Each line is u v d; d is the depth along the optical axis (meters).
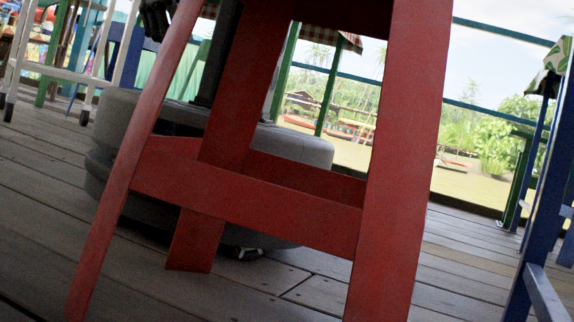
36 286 0.607
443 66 0.502
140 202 0.894
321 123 2.734
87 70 6.986
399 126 0.475
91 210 1.020
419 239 0.493
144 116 0.533
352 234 0.461
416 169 0.487
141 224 1.023
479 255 1.631
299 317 0.754
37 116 2.215
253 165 0.796
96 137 0.968
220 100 0.755
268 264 0.984
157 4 0.908
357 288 0.460
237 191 0.487
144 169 0.509
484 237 2.060
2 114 1.979
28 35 1.780
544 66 1.752
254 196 0.483
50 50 2.492
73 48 3.698
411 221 0.486
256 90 0.773
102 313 0.594
